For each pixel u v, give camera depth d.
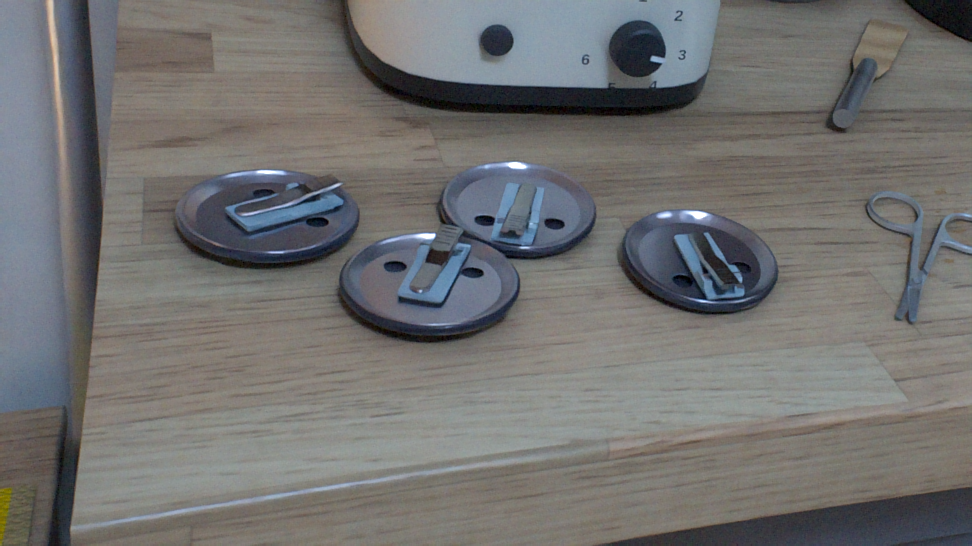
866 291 0.435
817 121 0.555
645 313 0.400
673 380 0.372
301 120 0.476
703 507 0.369
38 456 0.890
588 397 0.358
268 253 0.382
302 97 0.493
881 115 0.573
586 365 0.371
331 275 0.391
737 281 0.405
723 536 0.444
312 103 0.490
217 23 0.539
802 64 0.613
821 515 0.458
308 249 0.388
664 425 0.353
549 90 0.503
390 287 0.382
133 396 0.331
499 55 0.485
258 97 0.486
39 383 0.978
